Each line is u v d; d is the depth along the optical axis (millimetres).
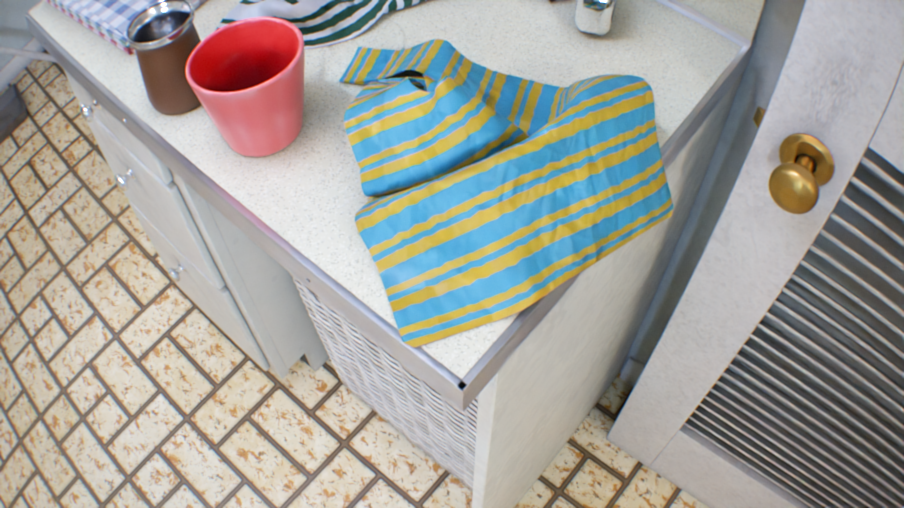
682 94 679
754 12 691
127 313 1584
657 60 707
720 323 900
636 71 697
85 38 760
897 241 604
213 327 1566
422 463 1397
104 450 1390
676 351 1017
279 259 609
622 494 1353
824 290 918
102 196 1787
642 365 1414
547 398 860
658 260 1001
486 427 684
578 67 698
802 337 808
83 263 1665
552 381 816
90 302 1600
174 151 641
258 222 593
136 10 733
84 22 766
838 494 971
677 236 1038
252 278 1128
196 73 581
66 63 757
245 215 597
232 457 1397
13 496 1291
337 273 565
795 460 1031
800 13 665
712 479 1222
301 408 1461
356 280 561
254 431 1430
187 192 895
